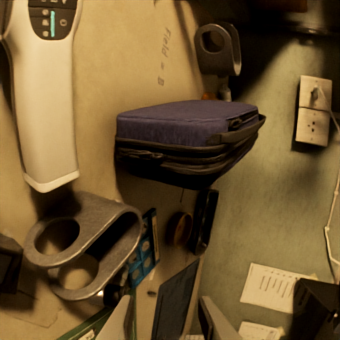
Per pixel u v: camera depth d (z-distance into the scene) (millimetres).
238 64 460
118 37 255
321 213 563
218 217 703
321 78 515
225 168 262
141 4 269
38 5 108
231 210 682
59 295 196
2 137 163
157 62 337
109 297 274
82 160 256
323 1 455
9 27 103
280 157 600
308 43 511
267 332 663
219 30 378
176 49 372
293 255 609
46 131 149
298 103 557
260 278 660
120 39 259
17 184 186
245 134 256
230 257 700
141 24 282
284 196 607
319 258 573
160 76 352
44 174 156
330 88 485
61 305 249
